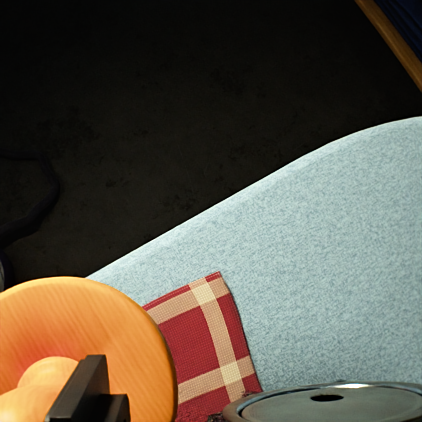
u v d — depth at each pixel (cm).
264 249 29.6
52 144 121.9
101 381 12.3
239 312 28.8
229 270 29.3
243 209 30.1
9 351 16.2
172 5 131.8
